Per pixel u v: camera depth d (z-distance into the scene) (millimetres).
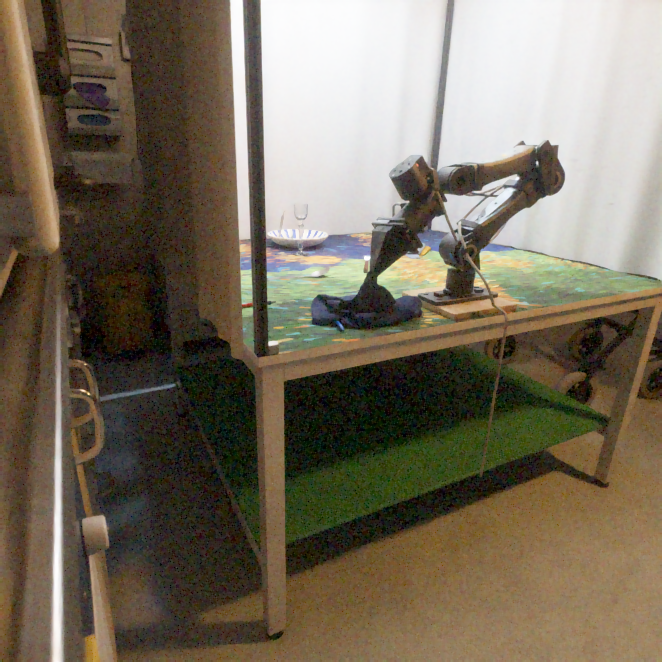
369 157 2009
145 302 2456
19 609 124
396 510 1442
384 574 1219
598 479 1573
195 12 758
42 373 254
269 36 1657
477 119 1906
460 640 1057
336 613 1112
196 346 2568
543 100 1630
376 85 1918
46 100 2237
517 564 1260
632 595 1178
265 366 805
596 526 1399
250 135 662
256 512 1098
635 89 1373
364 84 1883
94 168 2343
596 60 1454
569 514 1443
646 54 1334
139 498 1464
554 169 1034
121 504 1437
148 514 1400
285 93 1748
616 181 1460
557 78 1583
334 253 1634
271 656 1013
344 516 1093
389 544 1314
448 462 1297
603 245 1525
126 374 2274
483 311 1016
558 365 2499
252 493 1159
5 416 235
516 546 1319
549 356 2612
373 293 946
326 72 1801
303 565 1240
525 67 1675
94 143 2386
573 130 1553
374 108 1947
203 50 766
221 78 634
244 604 1128
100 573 828
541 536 1356
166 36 1005
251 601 1136
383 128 1993
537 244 1758
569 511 1456
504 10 1724
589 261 1581
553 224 1670
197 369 1815
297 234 1844
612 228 1488
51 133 2288
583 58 1498
